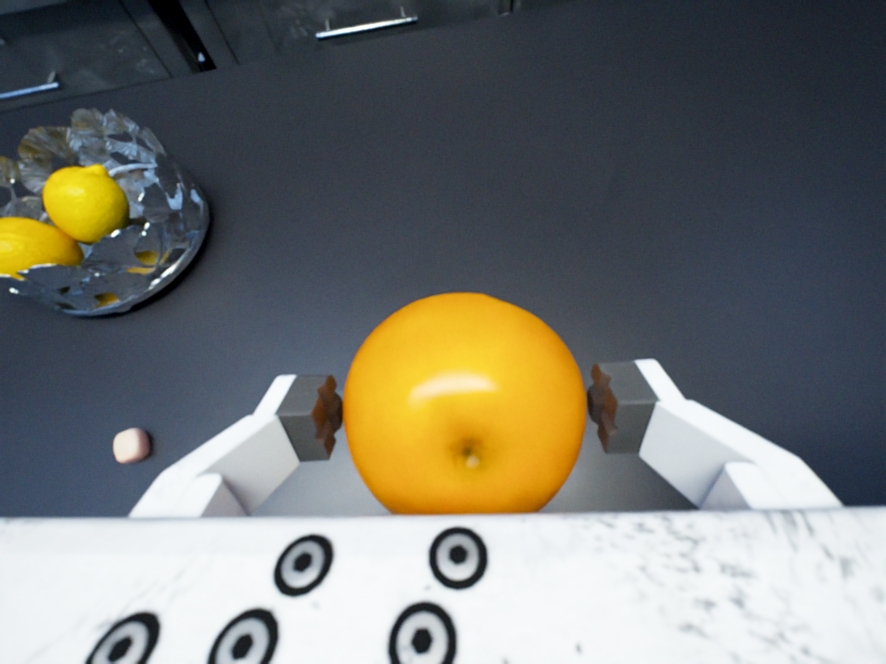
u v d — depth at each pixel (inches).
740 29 20.11
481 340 3.30
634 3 21.60
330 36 23.51
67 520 2.34
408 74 20.09
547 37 20.72
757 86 18.23
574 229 15.40
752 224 15.02
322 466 12.22
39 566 2.04
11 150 19.57
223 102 20.07
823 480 11.20
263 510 11.78
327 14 23.81
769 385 12.43
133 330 14.69
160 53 23.94
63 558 2.07
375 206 16.50
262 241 16.09
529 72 19.59
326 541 2.03
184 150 18.71
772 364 12.70
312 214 16.53
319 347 13.93
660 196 15.84
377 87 19.80
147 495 2.74
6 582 1.98
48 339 14.75
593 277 14.45
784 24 20.09
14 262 12.54
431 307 3.77
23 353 14.56
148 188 12.83
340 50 21.34
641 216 15.48
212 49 24.31
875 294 13.51
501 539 1.98
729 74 18.69
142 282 13.97
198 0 21.94
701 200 15.64
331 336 14.08
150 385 13.71
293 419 3.47
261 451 3.36
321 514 11.64
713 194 15.73
